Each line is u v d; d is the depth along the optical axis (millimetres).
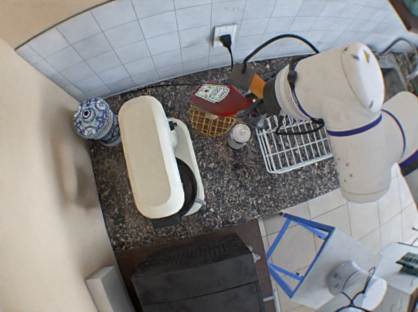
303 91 311
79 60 609
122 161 883
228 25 649
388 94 1099
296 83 320
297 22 685
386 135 266
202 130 883
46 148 570
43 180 522
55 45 493
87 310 494
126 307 635
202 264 553
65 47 522
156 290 537
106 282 584
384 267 1357
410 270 1011
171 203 544
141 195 542
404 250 1378
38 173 505
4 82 388
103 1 427
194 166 847
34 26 392
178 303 532
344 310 571
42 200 493
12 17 318
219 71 932
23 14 333
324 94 279
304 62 311
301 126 902
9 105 410
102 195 866
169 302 533
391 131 268
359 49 223
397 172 1780
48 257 437
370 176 271
